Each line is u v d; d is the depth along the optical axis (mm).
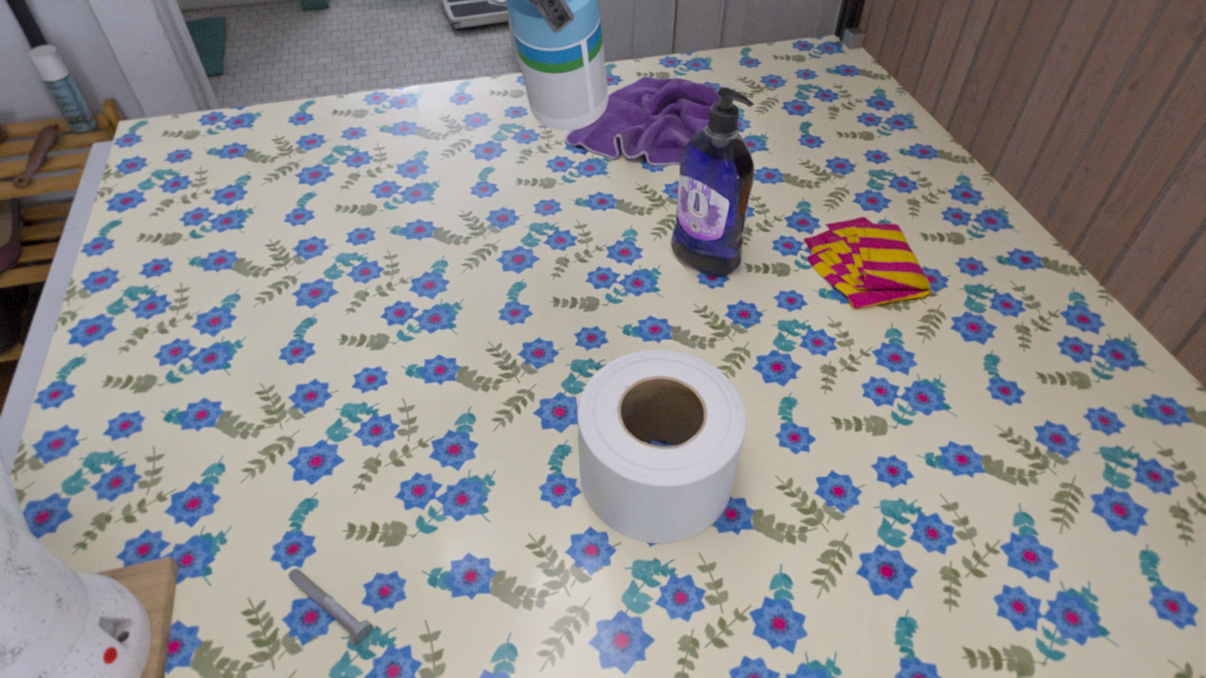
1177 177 849
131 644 615
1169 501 764
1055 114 998
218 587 694
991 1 1070
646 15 1814
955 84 1174
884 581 704
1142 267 913
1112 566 716
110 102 1636
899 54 1296
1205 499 765
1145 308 919
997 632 673
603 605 686
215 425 815
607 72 1329
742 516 748
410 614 679
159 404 833
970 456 797
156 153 1152
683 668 649
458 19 2954
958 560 718
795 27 1962
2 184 1487
